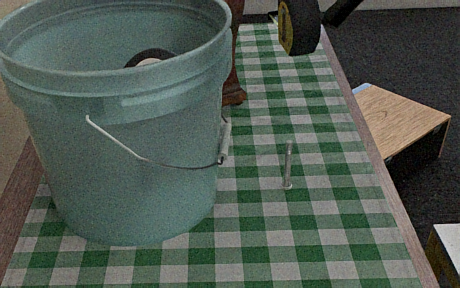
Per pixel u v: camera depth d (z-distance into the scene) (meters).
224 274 0.731
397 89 2.593
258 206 0.836
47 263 0.766
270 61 1.223
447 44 2.942
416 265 0.725
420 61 2.805
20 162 0.968
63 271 0.752
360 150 0.936
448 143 2.224
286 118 1.031
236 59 1.241
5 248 0.796
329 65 1.192
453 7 3.341
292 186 0.869
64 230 0.818
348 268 0.726
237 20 0.971
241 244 0.773
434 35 3.041
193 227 0.807
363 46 2.982
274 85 1.135
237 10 0.949
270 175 0.895
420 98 2.515
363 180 0.871
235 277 0.725
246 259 0.750
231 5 0.935
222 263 0.747
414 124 1.999
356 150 0.936
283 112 1.048
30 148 1.002
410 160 1.987
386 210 0.812
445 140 2.242
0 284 0.741
